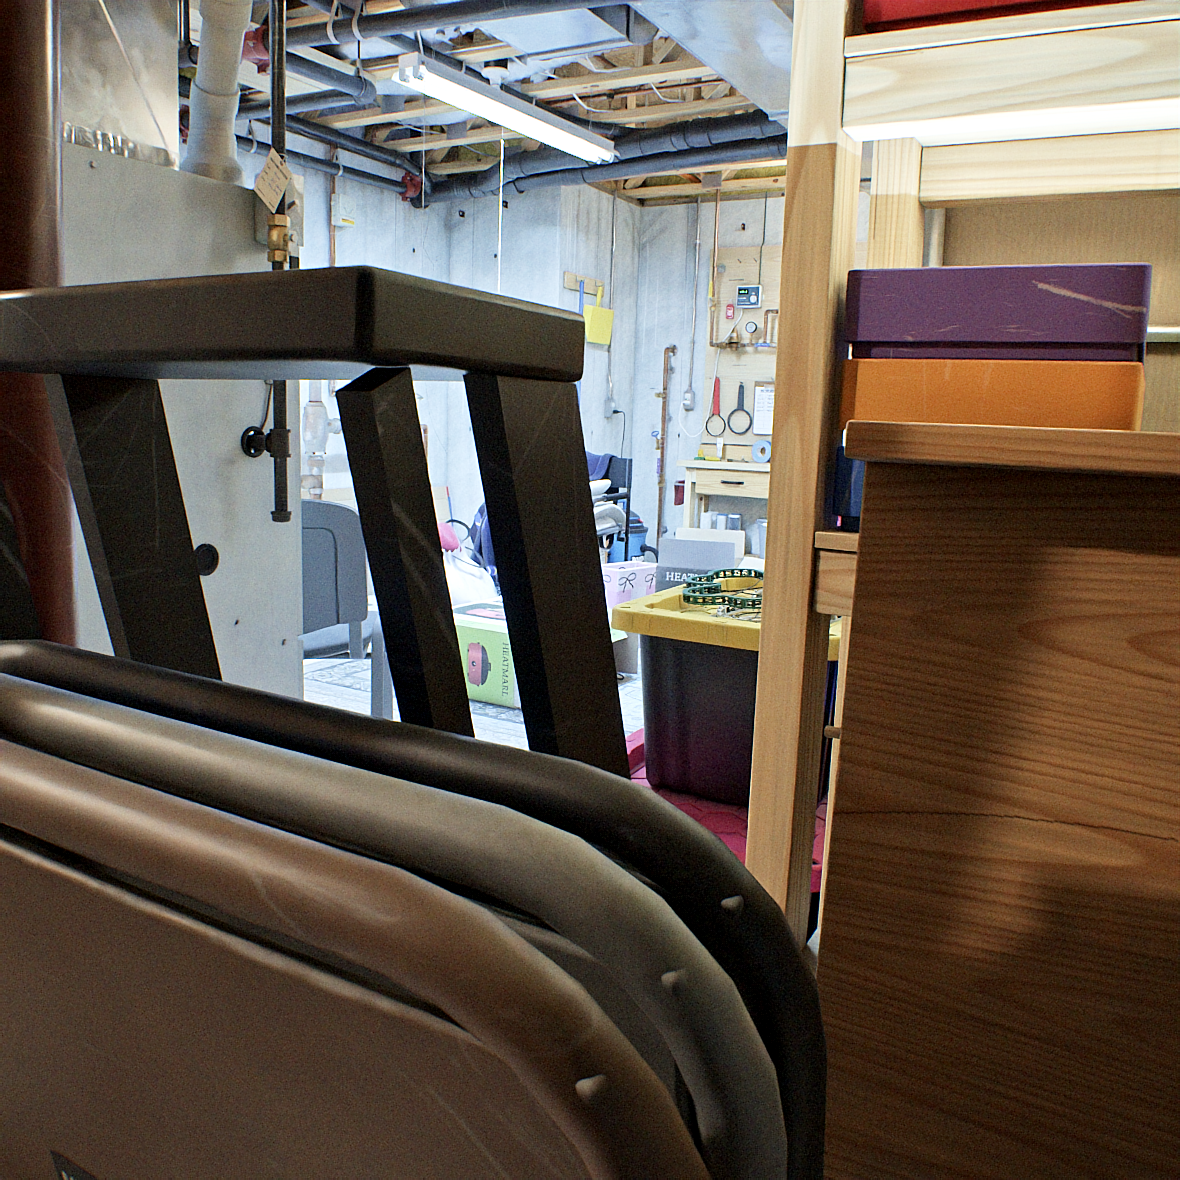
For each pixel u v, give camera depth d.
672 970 0.236
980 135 0.885
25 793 0.270
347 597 2.240
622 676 3.866
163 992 0.262
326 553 2.196
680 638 1.654
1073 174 0.871
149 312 0.363
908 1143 0.652
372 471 0.343
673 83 5.011
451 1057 0.210
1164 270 0.917
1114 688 0.578
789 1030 0.280
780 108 3.648
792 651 0.780
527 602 0.420
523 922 0.257
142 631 0.586
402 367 0.348
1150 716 0.570
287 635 1.713
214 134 1.530
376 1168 0.236
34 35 0.580
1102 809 0.585
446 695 0.376
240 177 1.560
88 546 0.561
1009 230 0.977
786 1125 0.289
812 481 0.756
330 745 0.337
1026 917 0.609
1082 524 0.581
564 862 0.246
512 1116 0.205
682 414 6.362
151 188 1.391
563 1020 0.197
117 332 0.373
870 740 0.650
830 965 0.671
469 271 5.878
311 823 0.281
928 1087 0.644
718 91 4.356
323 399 5.177
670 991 0.235
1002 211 0.977
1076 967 0.596
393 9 3.363
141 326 0.366
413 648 0.362
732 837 1.511
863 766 0.653
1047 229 0.960
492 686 3.544
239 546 1.602
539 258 5.639
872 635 0.645
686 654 1.707
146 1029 0.273
